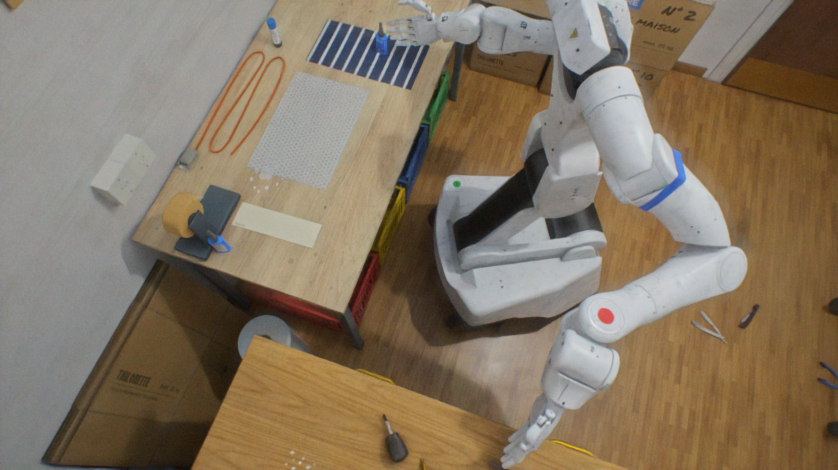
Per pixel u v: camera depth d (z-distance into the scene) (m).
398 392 1.000
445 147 2.288
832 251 2.088
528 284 1.633
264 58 1.489
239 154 1.360
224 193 1.288
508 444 0.963
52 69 0.915
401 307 1.991
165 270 1.419
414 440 0.965
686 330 1.956
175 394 1.562
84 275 1.157
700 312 1.985
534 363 1.906
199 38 1.290
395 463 0.949
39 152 0.943
